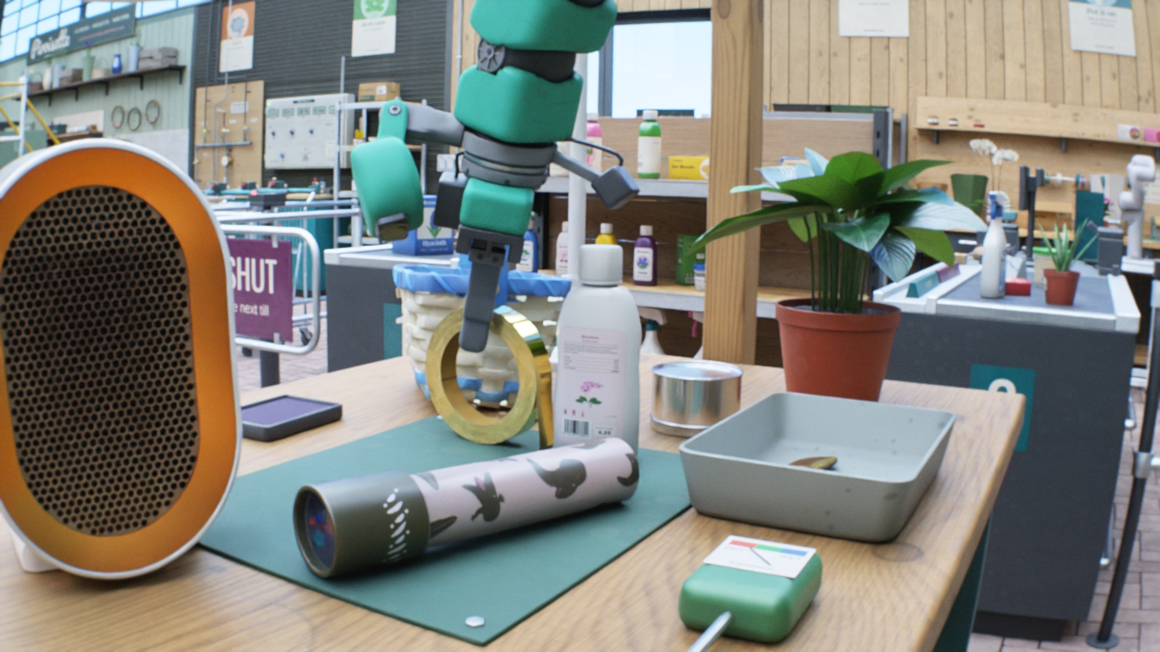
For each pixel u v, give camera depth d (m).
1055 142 5.956
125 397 0.473
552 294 0.862
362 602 0.471
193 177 10.094
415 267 1.004
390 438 0.777
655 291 2.494
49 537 0.434
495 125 0.679
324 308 8.066
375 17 8.616
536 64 0.668
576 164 0.711
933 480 0.690
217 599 0.466
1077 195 3.789
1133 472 2.091
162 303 0.472
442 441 0.774
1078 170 5.898
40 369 0.432
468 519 0.536
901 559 0.541
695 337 2.795
